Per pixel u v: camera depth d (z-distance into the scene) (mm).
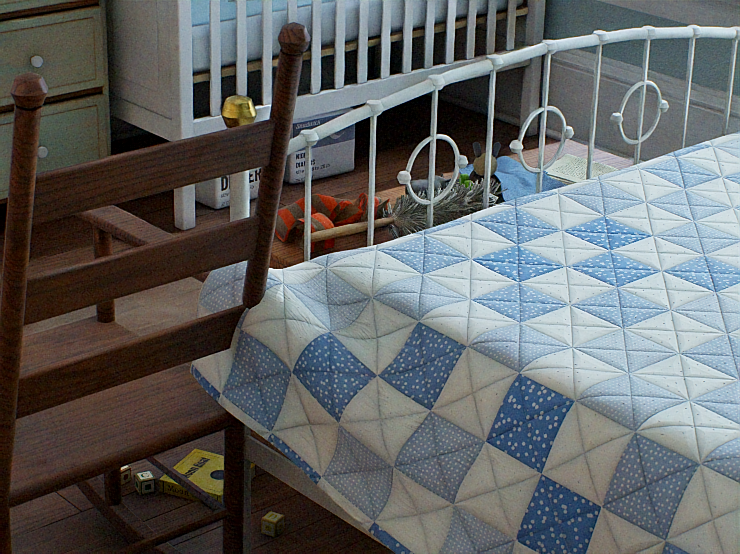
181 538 3147
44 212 2204
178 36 4369
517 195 3587
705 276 2710
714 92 4913
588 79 5259
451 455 2421
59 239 4507
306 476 2757
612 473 2235
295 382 2544
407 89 2885
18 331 2274
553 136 5412
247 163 2412
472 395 2420
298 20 4667
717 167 3192
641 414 2254
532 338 2469
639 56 5108
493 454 2382
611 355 2428
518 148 3114
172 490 3287
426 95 5819
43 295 2283
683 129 3452
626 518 2219
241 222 2474
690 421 2235
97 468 2546
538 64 5341
